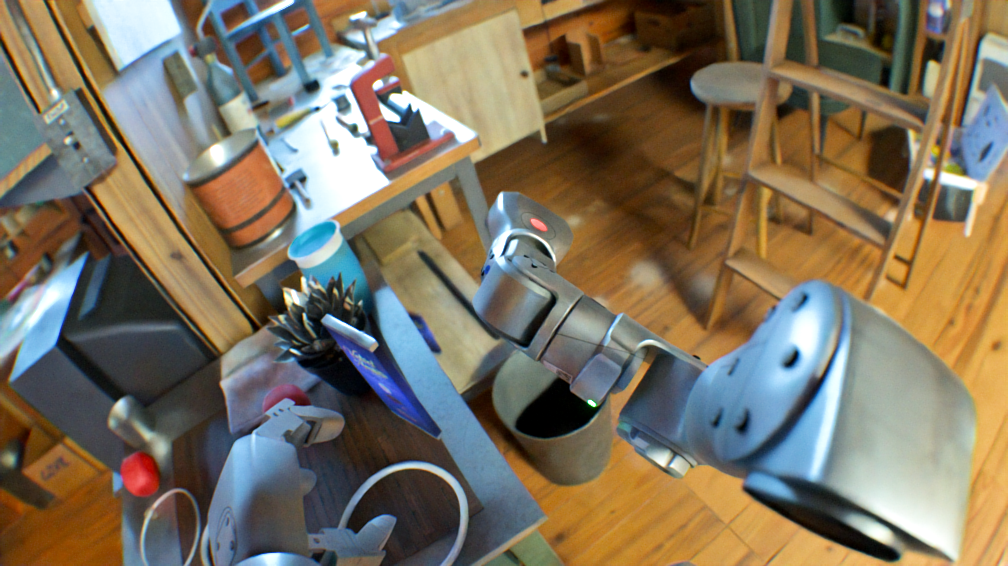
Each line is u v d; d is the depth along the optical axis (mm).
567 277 1779
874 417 97
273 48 1717
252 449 225
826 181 1811
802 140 2058
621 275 1720
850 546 122
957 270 1304
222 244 767
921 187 1428
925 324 1215
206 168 769
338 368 527
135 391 734
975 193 1307
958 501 84
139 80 645
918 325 1223
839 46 1757
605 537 1081
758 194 1413
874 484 86
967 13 609
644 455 299
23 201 495
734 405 142
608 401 1033
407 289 1542
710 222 1806
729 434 137
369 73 752
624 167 2209
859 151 1902
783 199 1797
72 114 409
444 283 1520
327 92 1364
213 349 717
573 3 1925
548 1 1837
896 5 1969
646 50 2547
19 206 1418
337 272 623
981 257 1311
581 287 1725
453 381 1232
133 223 555
